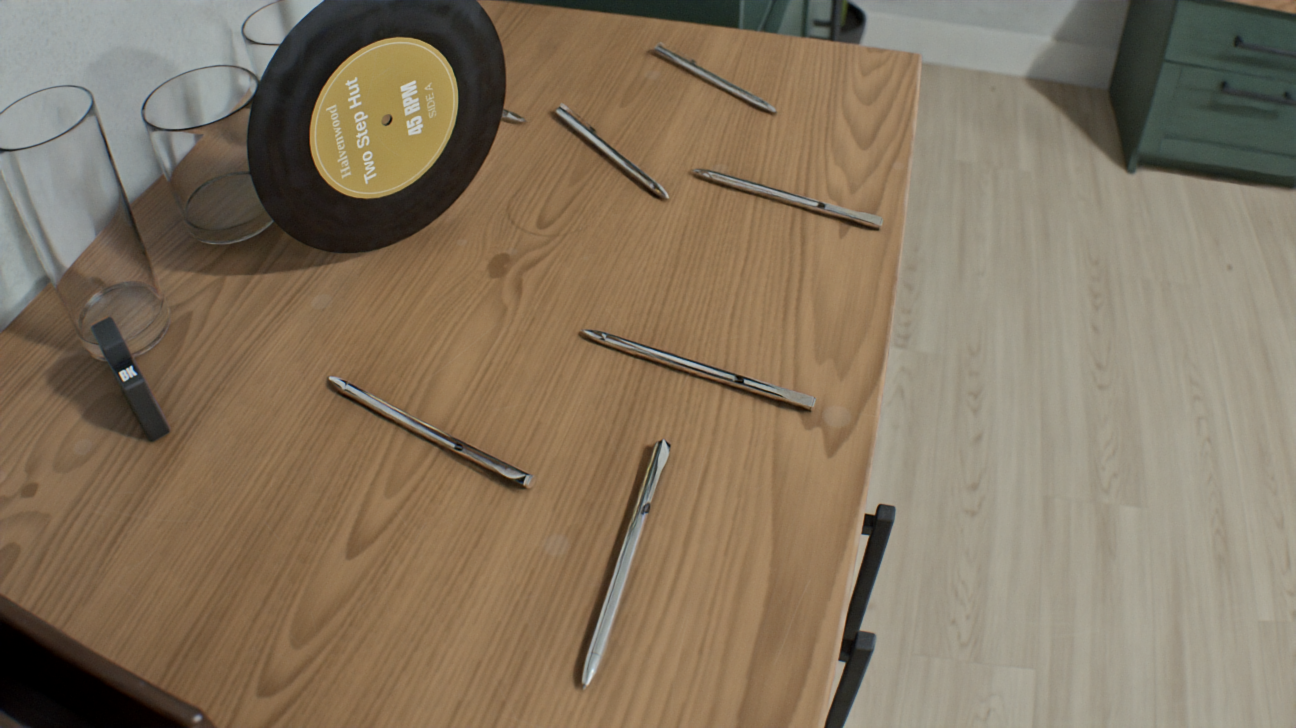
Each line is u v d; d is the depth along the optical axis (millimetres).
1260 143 1918
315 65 489
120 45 604
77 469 419
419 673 347
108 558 377
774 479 435
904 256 1851
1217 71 1859
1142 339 1630
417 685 342
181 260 564
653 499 426
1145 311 1692
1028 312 1707
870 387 483
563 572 392
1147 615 1155
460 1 544
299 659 347
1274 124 1884
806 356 503
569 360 501
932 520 1334
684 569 394
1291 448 1376
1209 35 1824
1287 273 1758
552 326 523
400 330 518
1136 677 1073
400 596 378
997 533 1306
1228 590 1167
